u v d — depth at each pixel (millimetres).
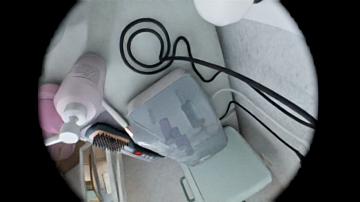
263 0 90
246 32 214
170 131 274
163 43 226
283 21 88
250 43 224
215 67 158
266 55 206
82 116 117
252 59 250
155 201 820
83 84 124
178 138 317
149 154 395
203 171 445
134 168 1062
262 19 108
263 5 95
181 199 760
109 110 261
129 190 955
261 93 219
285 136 301
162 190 848
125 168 1104
